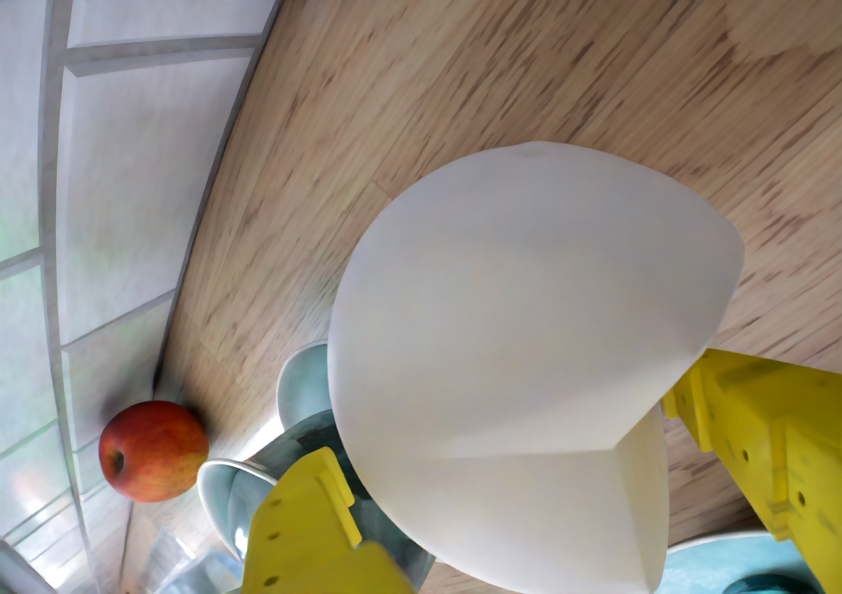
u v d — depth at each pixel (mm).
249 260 214
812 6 83
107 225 163
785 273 110
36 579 451
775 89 95
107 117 126
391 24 135
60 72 104
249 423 281
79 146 125
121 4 101
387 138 153
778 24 89
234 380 267
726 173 109
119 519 572
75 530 431
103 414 286
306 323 212
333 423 162
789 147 99
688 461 147
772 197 105
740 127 103
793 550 130
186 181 184
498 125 134
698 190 114
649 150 116
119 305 211
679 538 161
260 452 155
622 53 109
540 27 116
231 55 149
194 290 249
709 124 106
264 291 218
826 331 110
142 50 120
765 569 140
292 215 189
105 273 183
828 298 107
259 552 51
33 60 93
